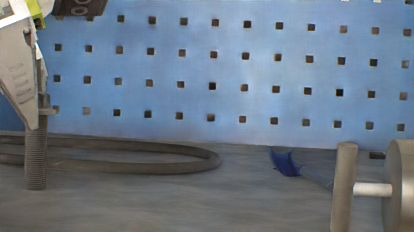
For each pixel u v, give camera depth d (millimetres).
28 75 484
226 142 875
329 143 867
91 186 544
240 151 801
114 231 408
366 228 445
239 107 871
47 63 882
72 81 882
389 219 410
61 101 884
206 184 578
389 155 421
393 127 861
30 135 511
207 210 478
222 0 862
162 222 437
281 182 605
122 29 872
